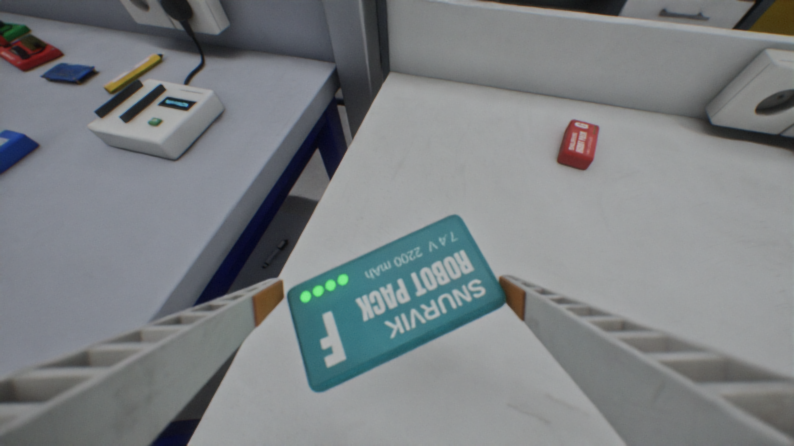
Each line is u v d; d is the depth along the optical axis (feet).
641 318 0.901
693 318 0.901
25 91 1.542
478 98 1.503
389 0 1.339
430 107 1.464
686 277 0.974
